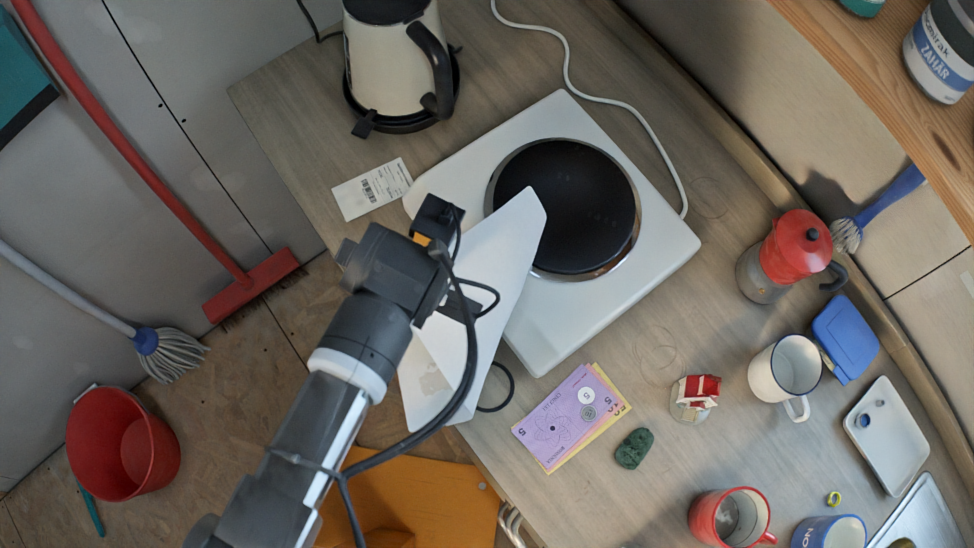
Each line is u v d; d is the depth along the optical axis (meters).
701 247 0.891
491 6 1.019
